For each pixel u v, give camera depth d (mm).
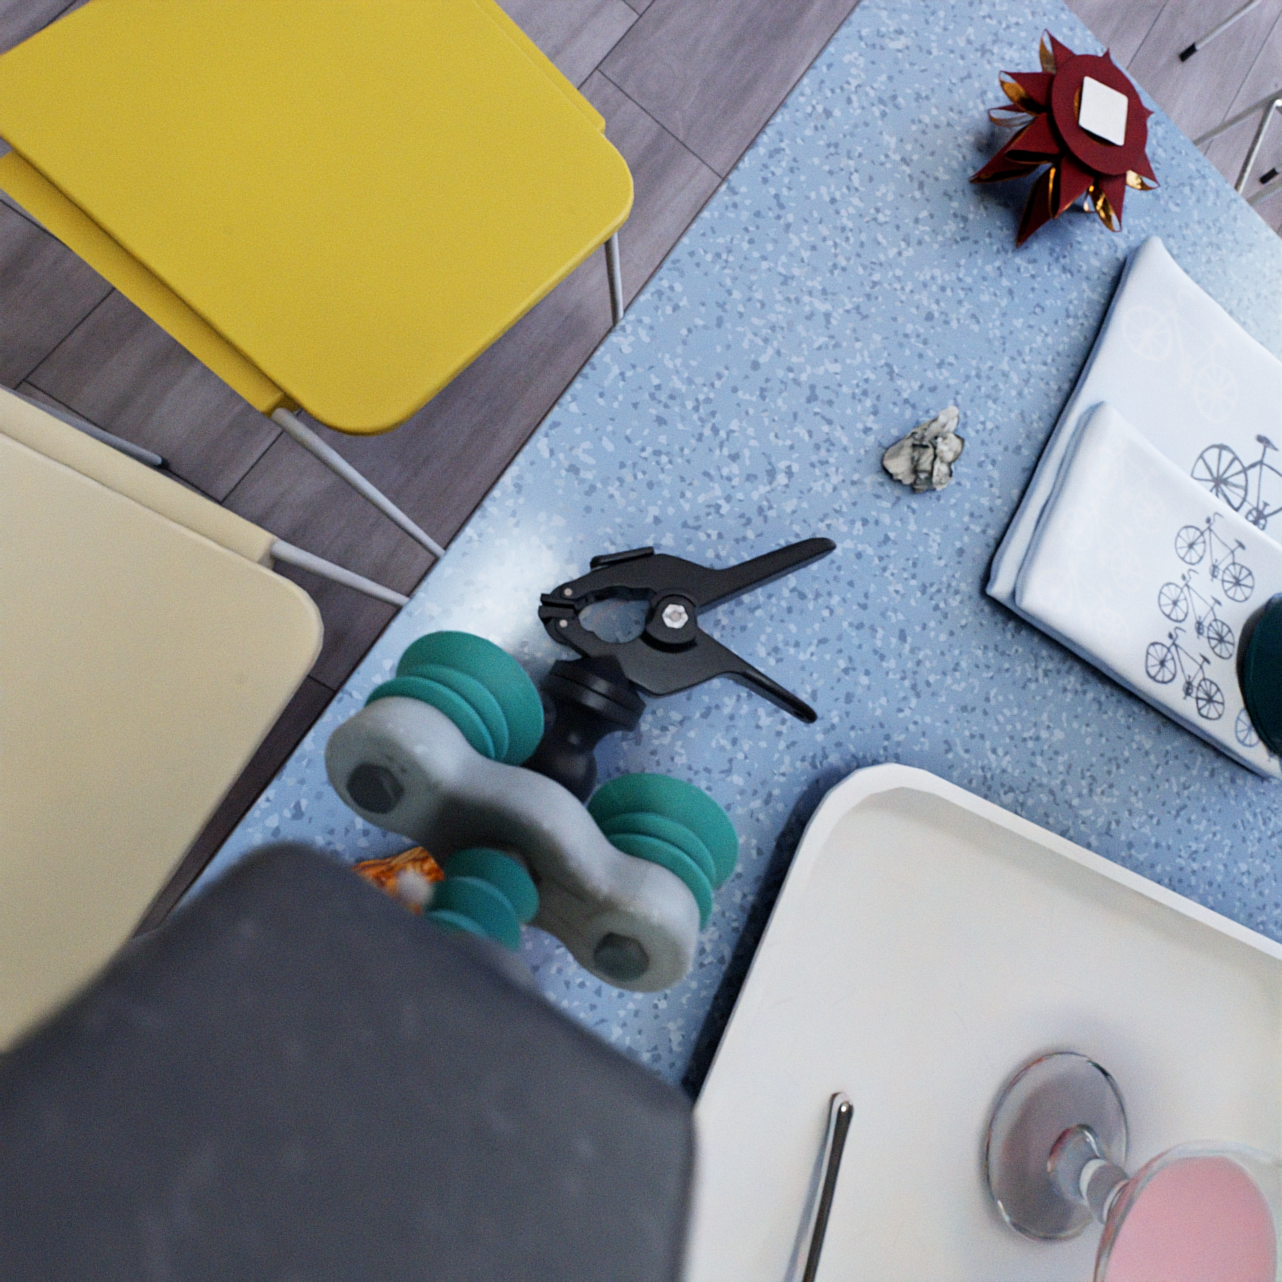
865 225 218
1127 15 1302
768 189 208
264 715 400
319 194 427
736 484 199
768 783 196
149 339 792
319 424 840
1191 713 224
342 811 163
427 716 84
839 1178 191
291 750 809
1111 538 221
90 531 381
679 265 198
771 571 174
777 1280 184
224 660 396
